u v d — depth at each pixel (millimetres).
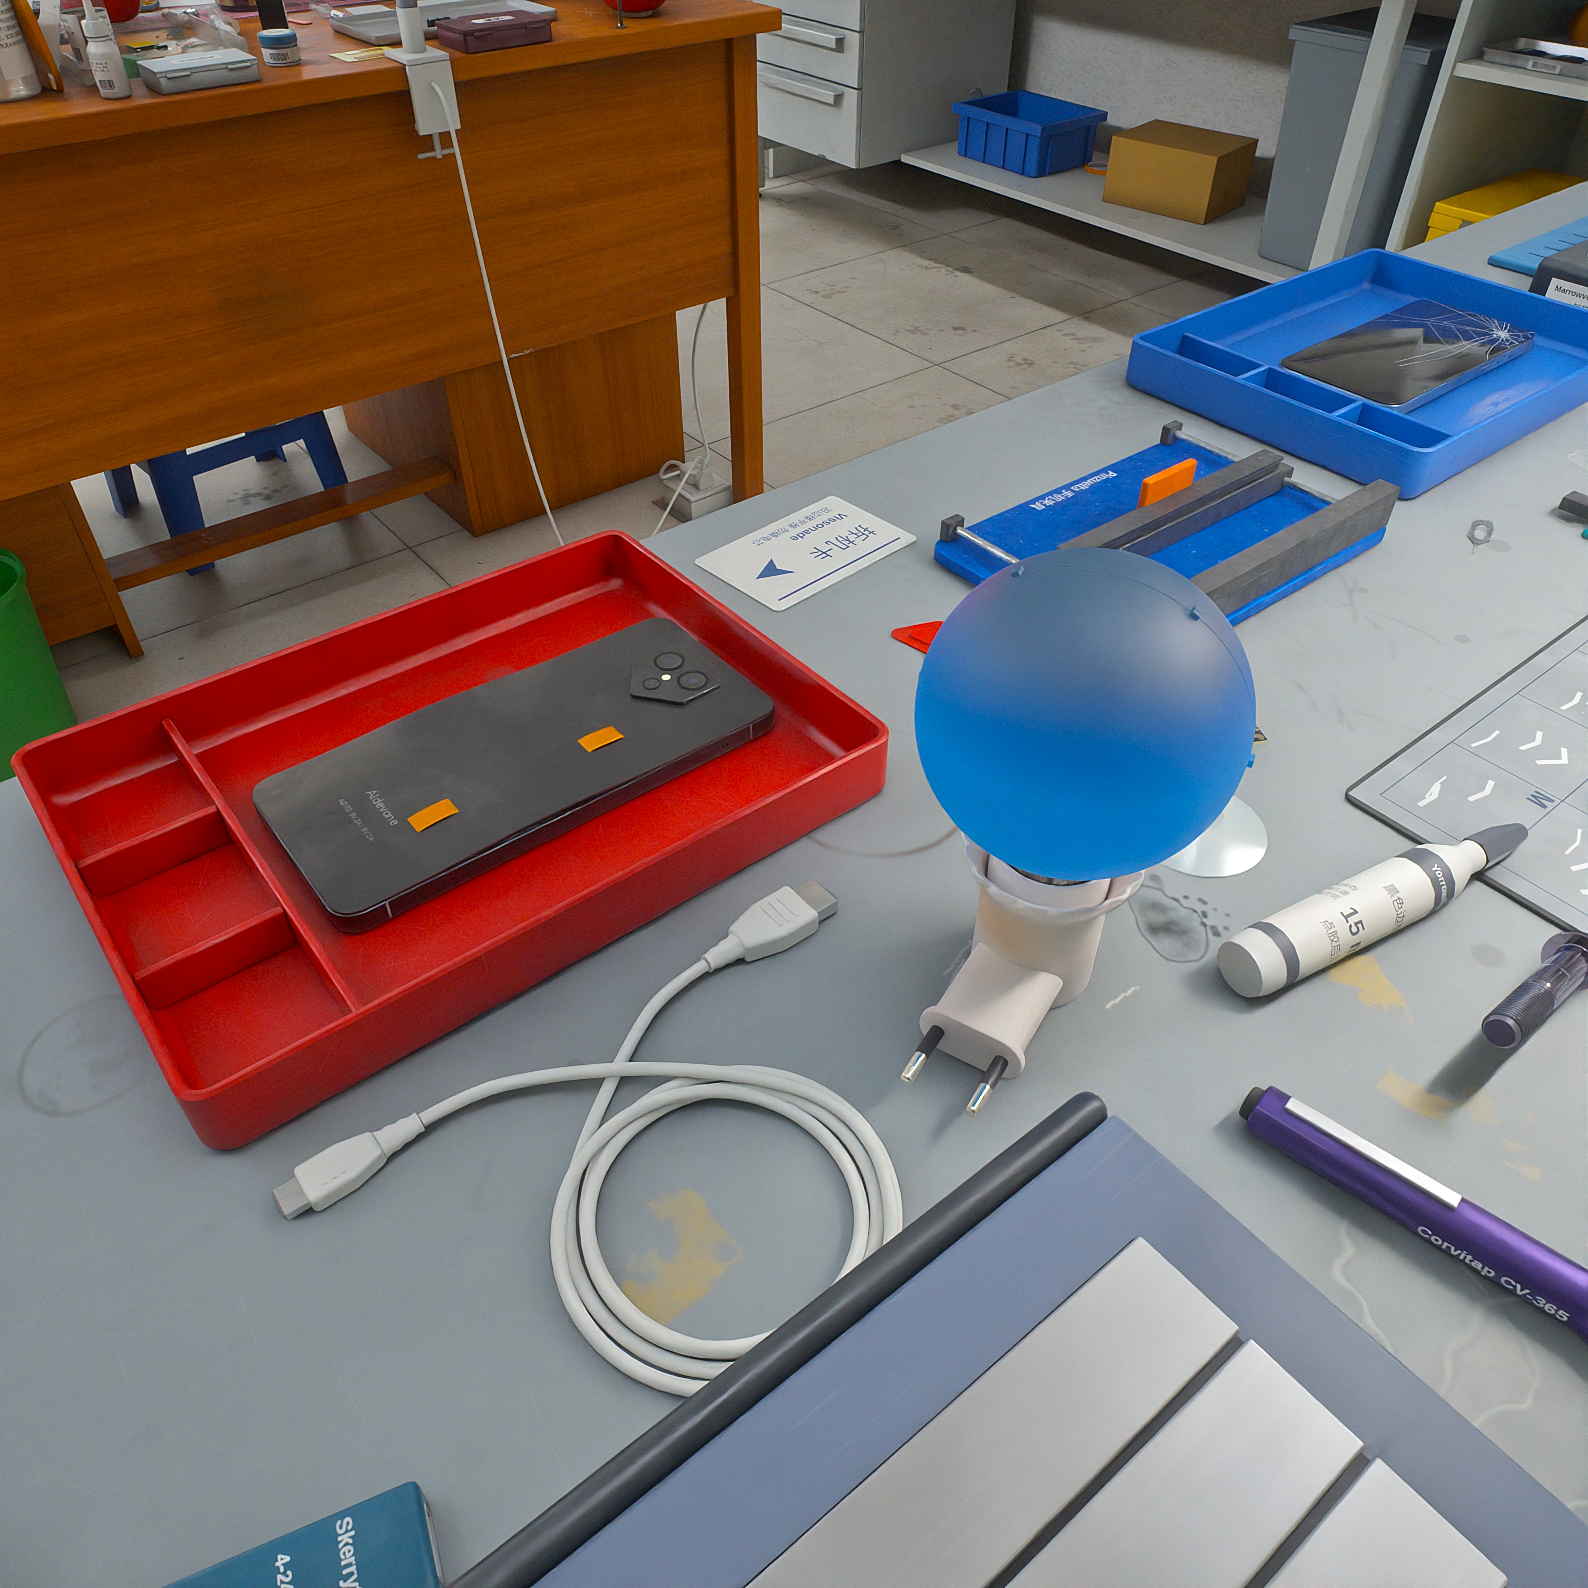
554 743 412
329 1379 270
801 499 566
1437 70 2193
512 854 383
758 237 1811
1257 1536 171
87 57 1277
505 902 372
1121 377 667
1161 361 633
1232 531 529
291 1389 268
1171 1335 192
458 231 1541
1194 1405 184
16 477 1375
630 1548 181
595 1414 264
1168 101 3001
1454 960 360
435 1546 243
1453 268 795
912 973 356
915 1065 317
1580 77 1882
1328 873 386
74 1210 300
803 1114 315
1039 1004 329
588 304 1709
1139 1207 223
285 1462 257
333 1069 316
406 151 1453
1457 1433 194
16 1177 307
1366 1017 344
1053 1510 174
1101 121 3007
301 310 1473
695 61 1620
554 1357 274
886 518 553
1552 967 335
